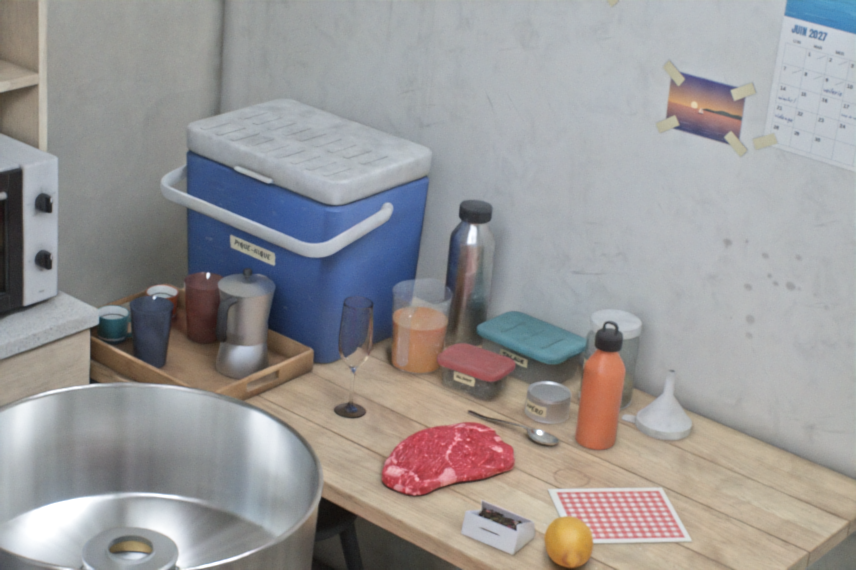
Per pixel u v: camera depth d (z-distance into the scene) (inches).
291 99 145.04
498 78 136.96
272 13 150.17
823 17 118.57
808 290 124.76
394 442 125.52
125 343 135.45
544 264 138.90
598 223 134.61
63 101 143.02
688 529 118.21
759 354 128.68
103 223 150.79
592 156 133.34
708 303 130.28
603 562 113.72
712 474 125.18
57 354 126.56
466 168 141.31
